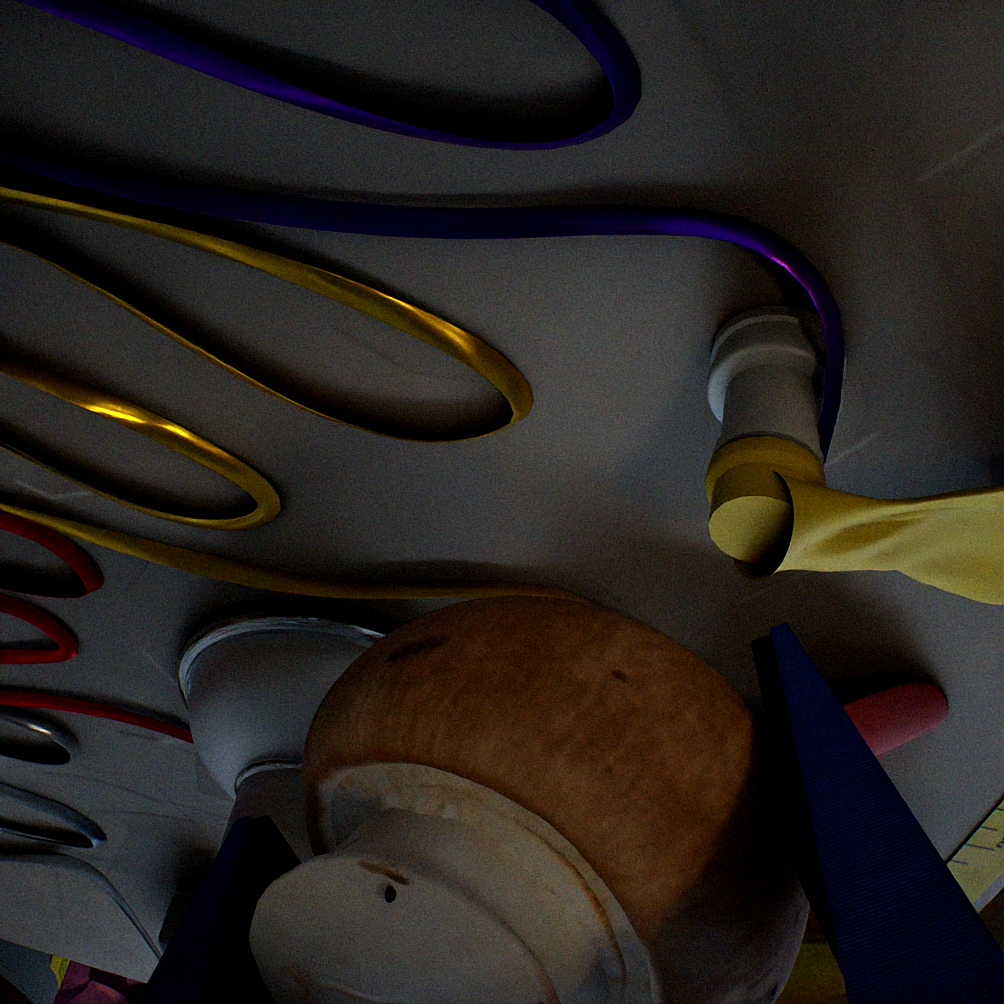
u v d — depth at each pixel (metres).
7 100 0.241
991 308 0.235
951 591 0.265
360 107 0.230
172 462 0.307
